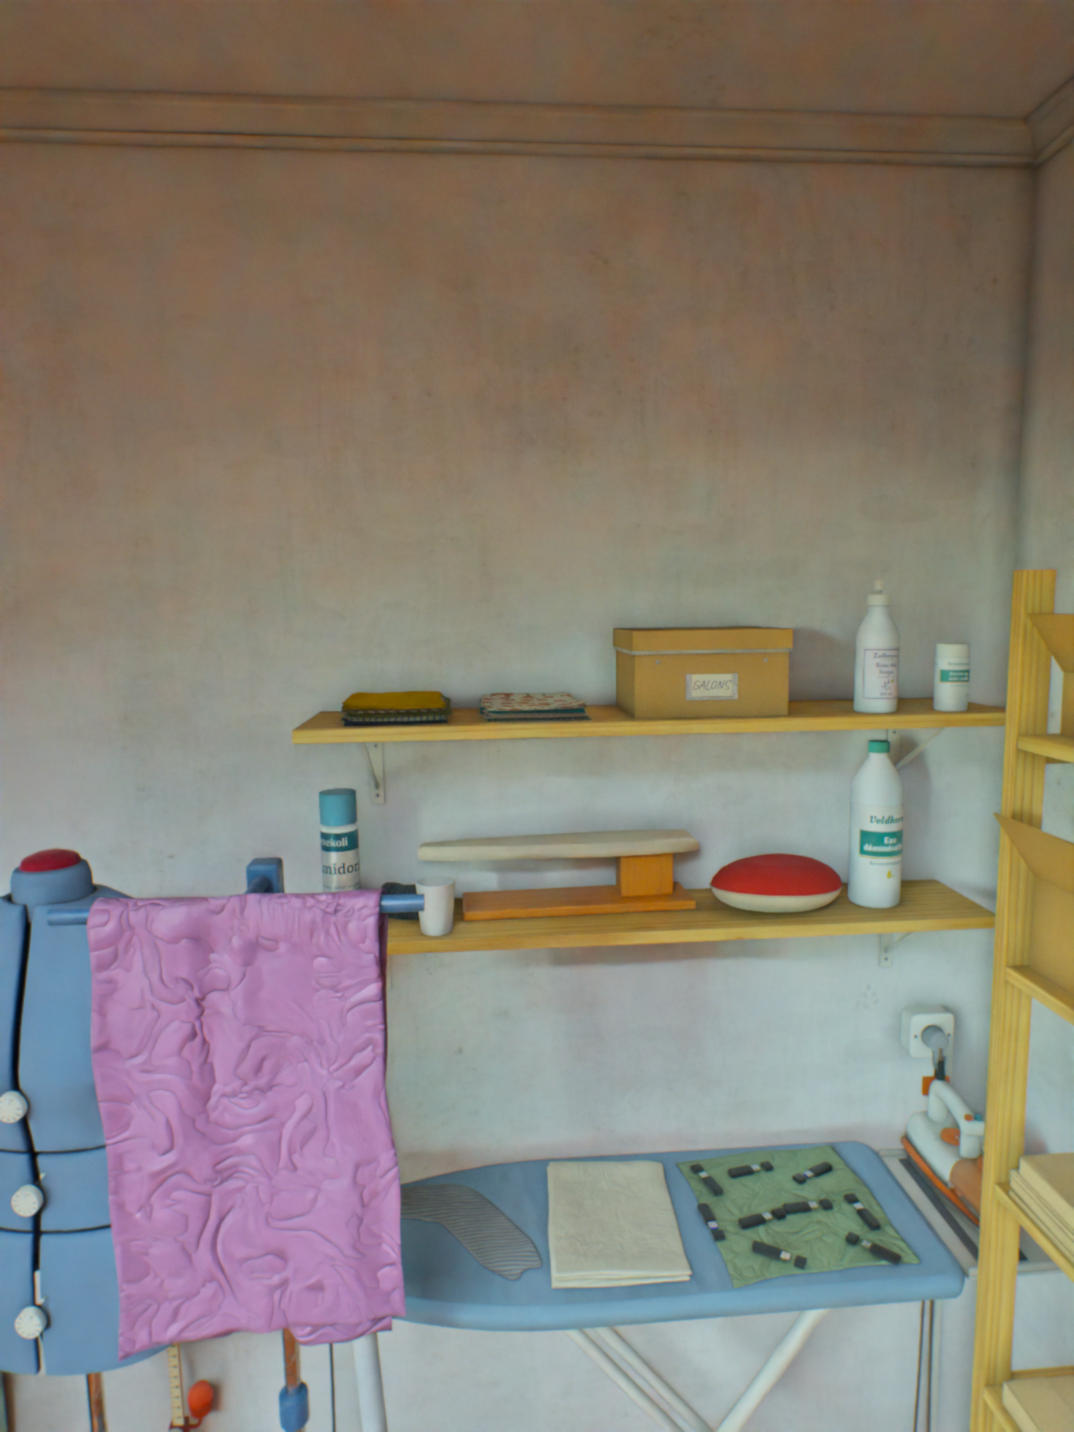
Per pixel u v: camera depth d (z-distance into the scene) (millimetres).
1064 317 1408
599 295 1439
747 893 1414
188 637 1453
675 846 1461
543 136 1391
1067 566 1415
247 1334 1611
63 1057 1079
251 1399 1627
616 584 1498
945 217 1468
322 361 1417
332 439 1433
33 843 1473
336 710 1487
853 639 1543
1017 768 1041
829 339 1477
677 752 1542
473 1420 1669
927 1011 1616
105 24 1151
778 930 1385
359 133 1371
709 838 1566
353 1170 926
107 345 1389
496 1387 1664
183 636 1452
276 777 1492
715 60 1245
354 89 1302
